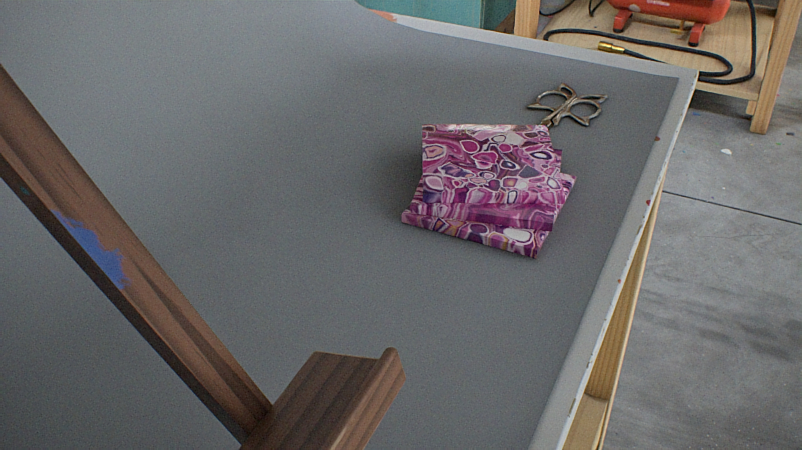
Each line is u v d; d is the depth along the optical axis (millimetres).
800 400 1259
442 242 571
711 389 1279
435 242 571
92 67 630
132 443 429
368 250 563
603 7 2302
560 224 588
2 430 435
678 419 1231
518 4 2005
